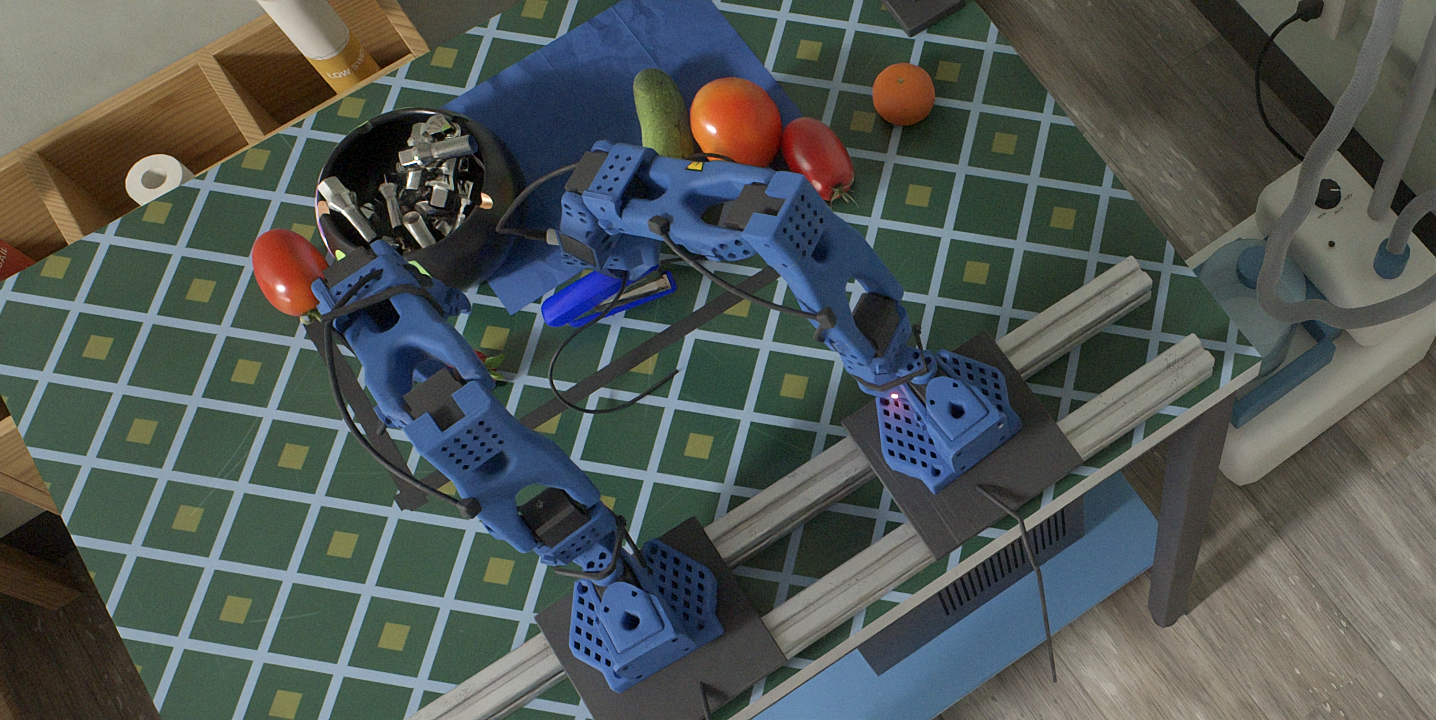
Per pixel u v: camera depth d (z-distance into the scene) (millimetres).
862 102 1176
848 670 1648
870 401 1089
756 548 1038
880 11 1205
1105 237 1138
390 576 1039
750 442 1077
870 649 1535
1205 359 1071
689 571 996
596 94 1174
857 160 1158
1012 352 1076
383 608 1031
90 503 1054
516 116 1166
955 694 1641
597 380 1091
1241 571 1935
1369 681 1888
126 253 1121
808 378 1095
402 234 1068
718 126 1086
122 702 1856
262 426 1075
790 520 1034
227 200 1138
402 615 1029
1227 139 2157
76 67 1391
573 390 1088
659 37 1193
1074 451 1039
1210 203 2120
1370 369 1863
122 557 1041
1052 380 1097
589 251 928
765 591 1039
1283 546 1948
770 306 865
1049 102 1178
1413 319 1876
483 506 828
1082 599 1680
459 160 1064
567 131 1162
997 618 1671
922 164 1157
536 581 1039
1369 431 2005
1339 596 1926
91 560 1039
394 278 833
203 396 1083
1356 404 1948
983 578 1583
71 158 1443
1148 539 1705
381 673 1015
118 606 1029
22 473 1367
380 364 809
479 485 813
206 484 1060
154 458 1066
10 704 1620
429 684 1013
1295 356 1854
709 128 1087
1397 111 1926
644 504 1059
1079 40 2211
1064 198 1149
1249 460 1835
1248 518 1960
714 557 1009
